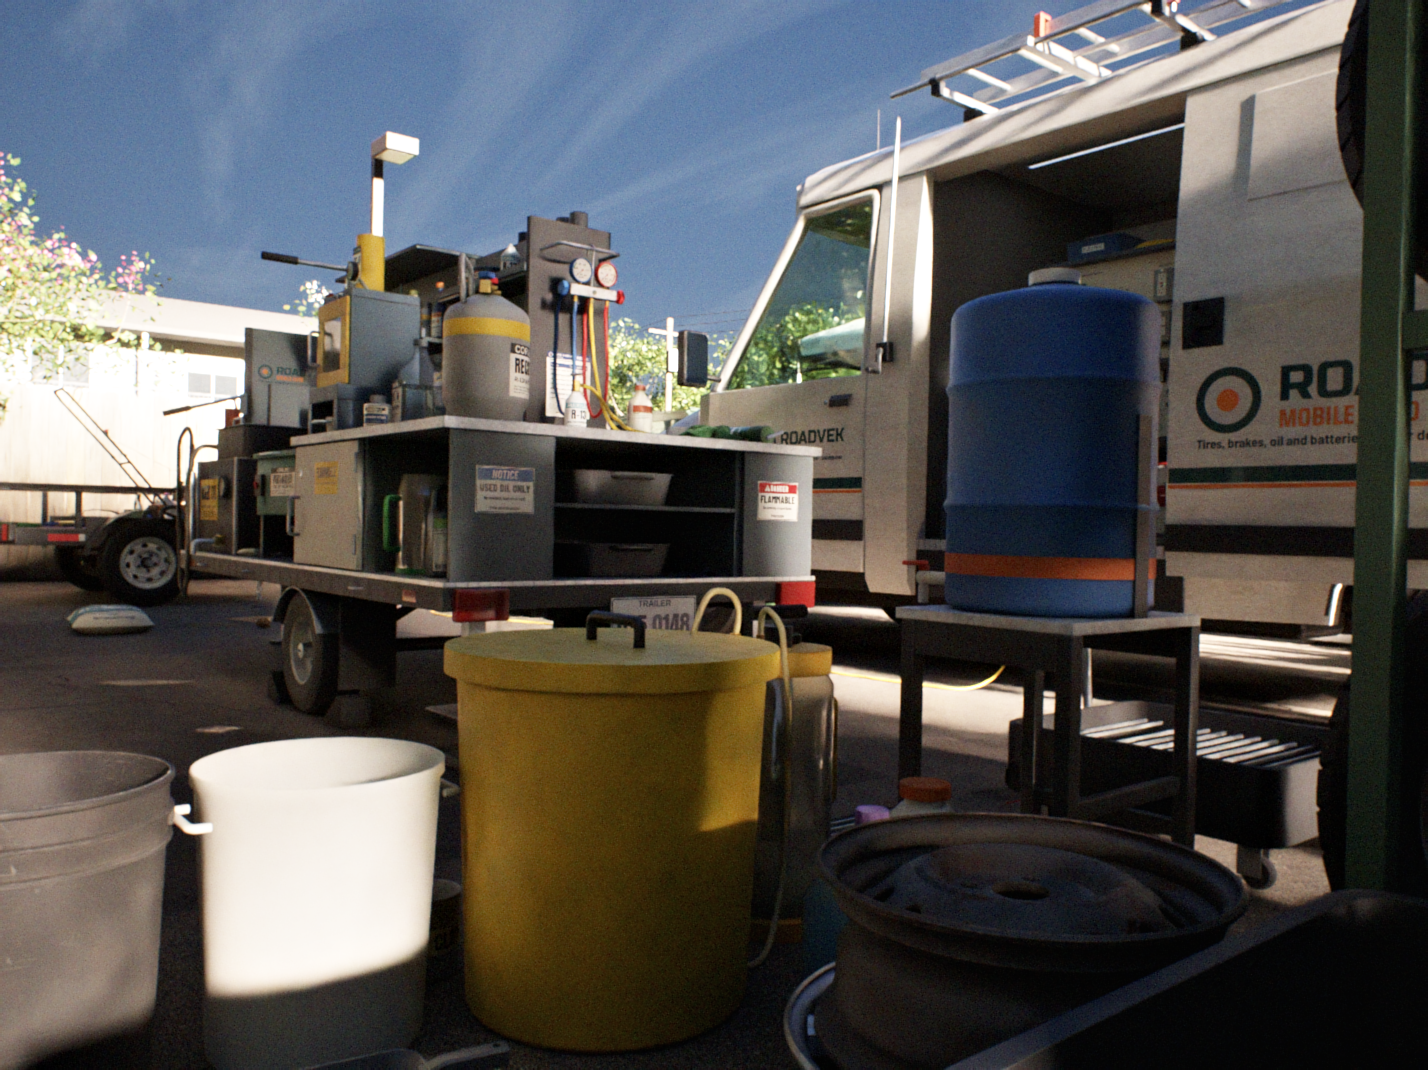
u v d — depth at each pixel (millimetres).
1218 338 3874
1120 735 2736
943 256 5234
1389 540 1050
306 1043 1276
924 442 5054
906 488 4984
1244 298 3813
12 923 1089
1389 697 1049
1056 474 1803
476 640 1547
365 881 1294
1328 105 3653
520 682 1336
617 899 1350
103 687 4137
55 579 10205
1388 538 1050
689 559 3578
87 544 7595
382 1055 1239
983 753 3272
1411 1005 917
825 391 5395
